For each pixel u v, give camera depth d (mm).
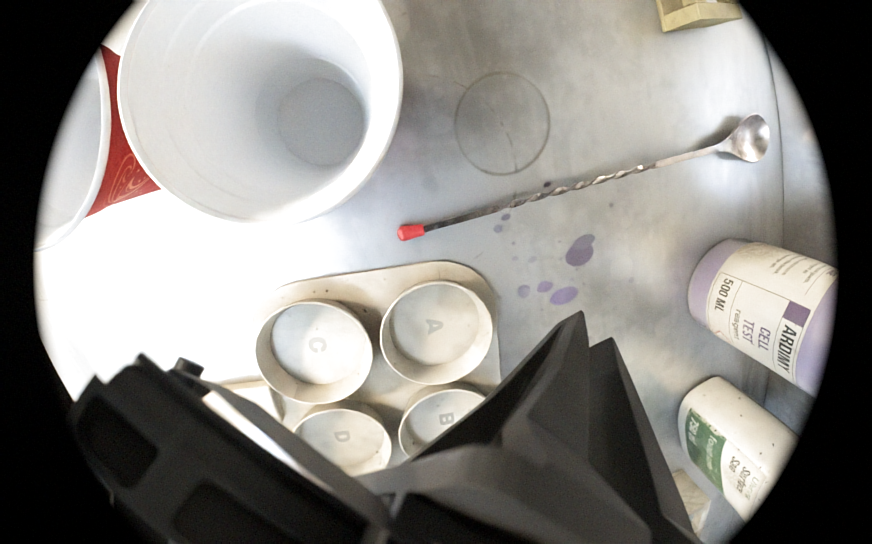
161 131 95
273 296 212
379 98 105
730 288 216
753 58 208
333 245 210
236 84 135
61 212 109
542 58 194
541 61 194
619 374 98
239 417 225
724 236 246
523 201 206
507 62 192
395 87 93
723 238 247
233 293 211
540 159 211
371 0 85
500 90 197
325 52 146
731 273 218
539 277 235
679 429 295
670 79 206
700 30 198
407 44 183
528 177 214
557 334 110
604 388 100
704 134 220
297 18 116
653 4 191
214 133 122
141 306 205
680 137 219
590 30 192
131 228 190
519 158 210
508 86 196
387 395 243
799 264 183
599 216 228
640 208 230
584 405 75
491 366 247
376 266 218
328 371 229
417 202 209
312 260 211
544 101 201
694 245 245
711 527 382
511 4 183
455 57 188
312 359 225
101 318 203
